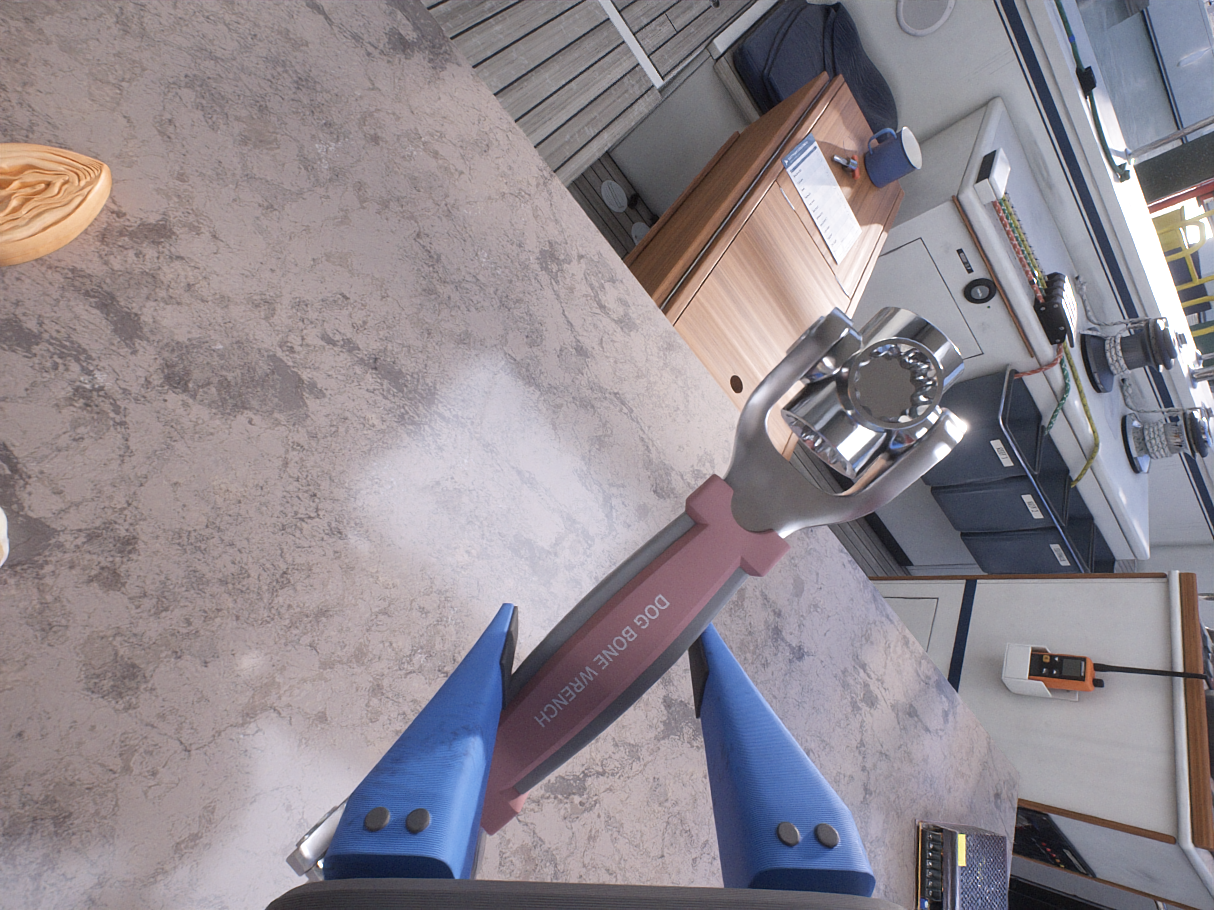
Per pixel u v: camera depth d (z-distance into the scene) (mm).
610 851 434
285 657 327
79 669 275
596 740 442
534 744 163
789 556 627
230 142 352
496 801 165
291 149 373
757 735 133
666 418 545
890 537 2366
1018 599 1301
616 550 483
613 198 1751
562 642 165
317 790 326
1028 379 1613
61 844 262
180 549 306
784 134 1058
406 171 421
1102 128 1636
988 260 1439
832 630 654
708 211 934
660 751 478
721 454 585
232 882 297
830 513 157
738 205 925
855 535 2288
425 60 446
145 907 276
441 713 133
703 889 97
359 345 380
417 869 106
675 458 544
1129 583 1174
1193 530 2339
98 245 305
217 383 328
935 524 2196
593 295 513
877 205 1202
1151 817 918
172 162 332
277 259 358
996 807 831
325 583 345
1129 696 1045
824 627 645
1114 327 1938
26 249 275
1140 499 1905
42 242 278
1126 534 1822
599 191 1722
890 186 1259
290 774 319
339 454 362
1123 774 976
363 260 391
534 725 163
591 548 468
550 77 1060
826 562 668
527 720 163
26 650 265
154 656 292
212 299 333
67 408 287
